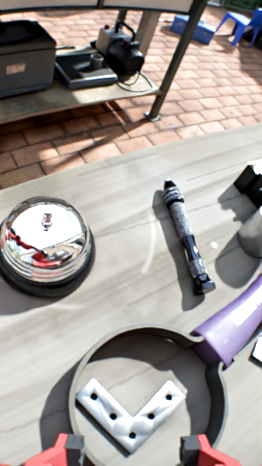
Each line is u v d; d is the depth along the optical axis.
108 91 1.476
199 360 0.241
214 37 2.910
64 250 0.214
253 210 0.347
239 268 0.298
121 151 1.561
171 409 0.211
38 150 1.423
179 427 0.209
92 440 0.190
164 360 0.234
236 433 0.215
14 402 0.190
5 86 1.199
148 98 1.880
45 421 0.189
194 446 0.148
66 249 0.215
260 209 0.287
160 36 2.507
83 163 1.452
